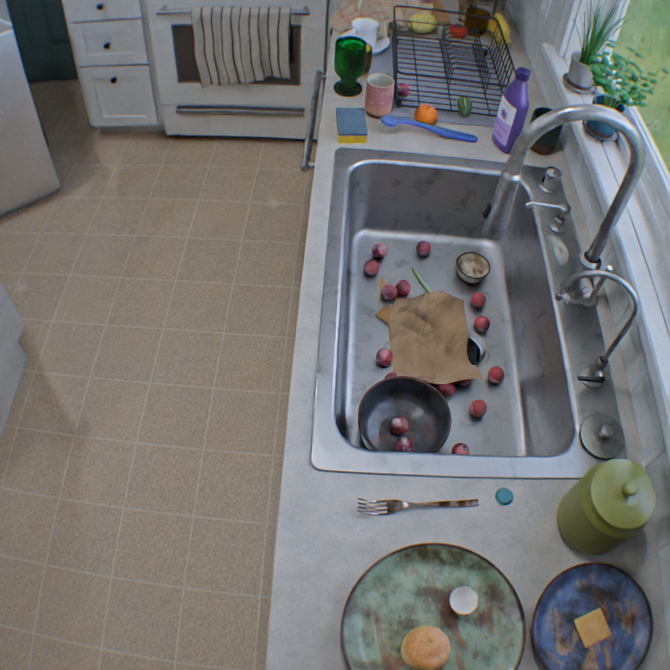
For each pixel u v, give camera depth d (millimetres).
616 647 778
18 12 2714
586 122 1253
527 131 864
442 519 906
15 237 2391
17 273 2277
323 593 829
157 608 1599
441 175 1401
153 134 2825
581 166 1343
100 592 1606
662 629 800
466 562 851
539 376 1205
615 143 1246
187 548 1716
